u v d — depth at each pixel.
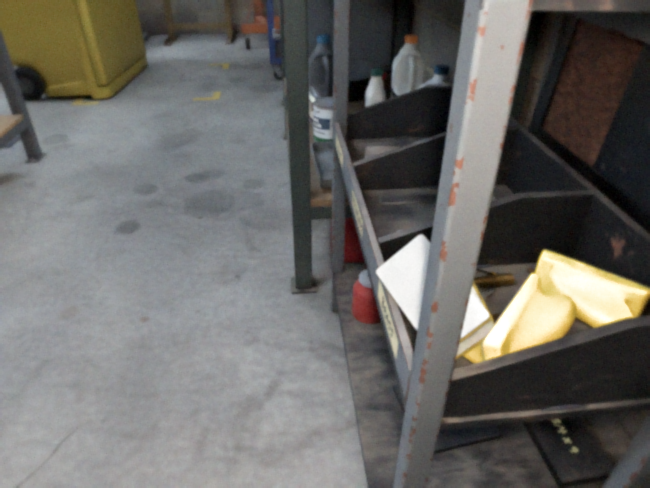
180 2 4.405
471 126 0.294
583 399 0.478
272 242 1.621
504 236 0.653
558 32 0.962
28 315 1.321
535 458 0.821
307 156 1.174
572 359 0.440
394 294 0.542
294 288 1.412
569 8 0.260
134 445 0.995
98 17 2.744
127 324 1.294
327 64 1.537
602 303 0.538
